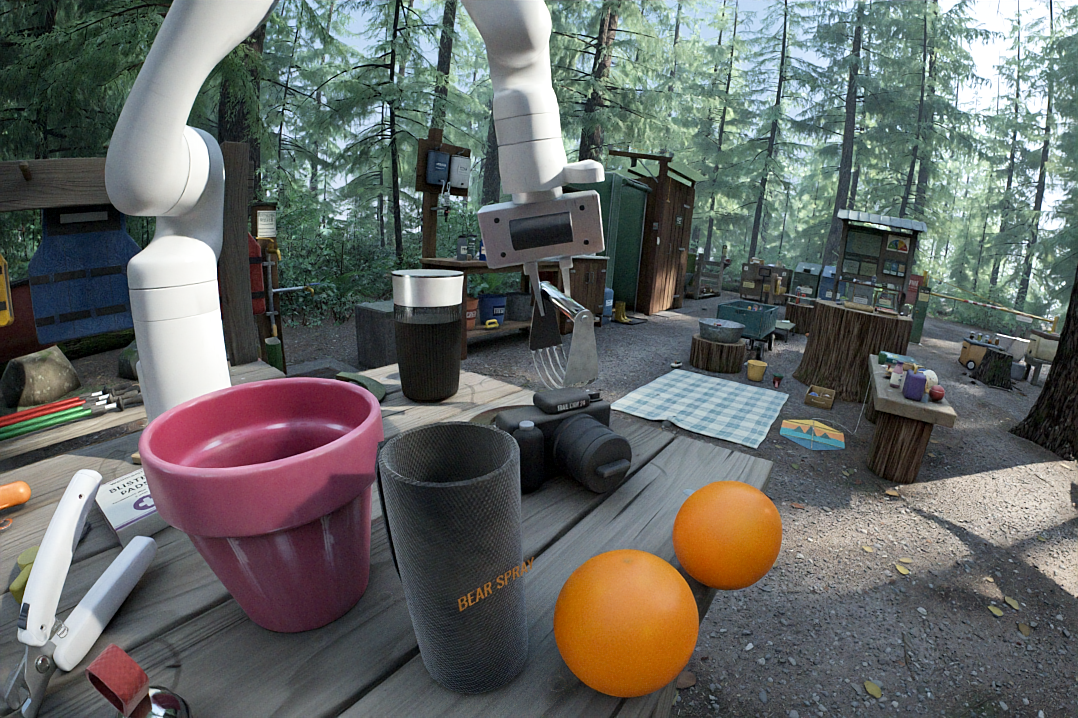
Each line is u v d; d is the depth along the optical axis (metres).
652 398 3.010
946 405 2.026
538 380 3.139
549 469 0.413
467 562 0.164
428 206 3.295
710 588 0.299
